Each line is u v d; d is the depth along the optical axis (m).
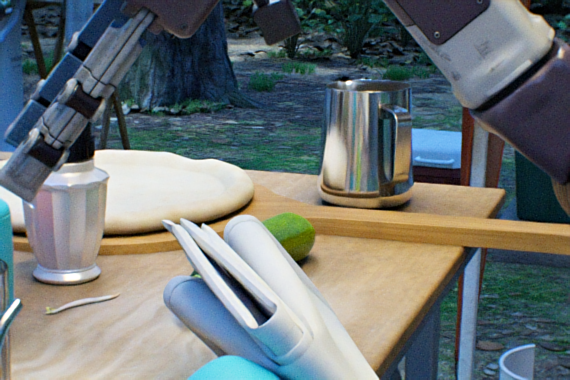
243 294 0.861
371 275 1.172
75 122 0.917
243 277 0.796
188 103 6.734
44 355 0.986
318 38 9.063
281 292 0.816
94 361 0.975
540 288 4.139
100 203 1.136
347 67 8.042
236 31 9.375
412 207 1.389
